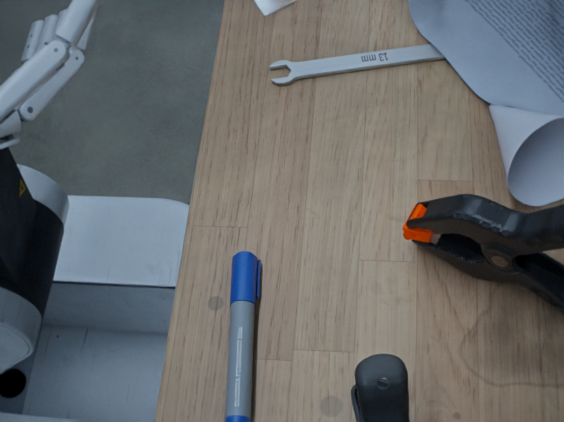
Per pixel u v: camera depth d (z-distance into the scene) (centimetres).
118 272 125.4
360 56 73.2
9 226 90.1
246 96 72.6
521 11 74.8
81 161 185.1
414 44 74.0
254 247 64.7
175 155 183.5
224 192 67.6
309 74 72.6
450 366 58.2
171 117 189.2
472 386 57.3
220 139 70.4
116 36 204.2
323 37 75.4
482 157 67.1
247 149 69.6
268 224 65.7
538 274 59.3
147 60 199.0
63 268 126.6
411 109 70.2
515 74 71.2
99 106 192.9
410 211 65.1
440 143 68.2
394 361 46.7
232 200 67.1
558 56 71.8
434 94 70.9
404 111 70.2
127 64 198.9
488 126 68.6
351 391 56.7
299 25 76.4
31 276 95.2
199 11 206.0
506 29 73.8
